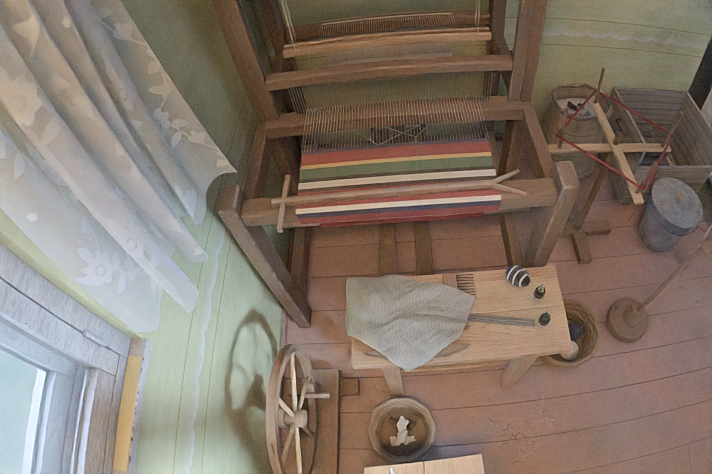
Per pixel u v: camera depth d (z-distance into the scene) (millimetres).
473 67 1124
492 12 1441
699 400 1330
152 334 821
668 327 1523
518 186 1020
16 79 342
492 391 1516
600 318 1600
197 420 955
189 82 1034
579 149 1287
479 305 1165
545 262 1283
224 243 1239
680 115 1192
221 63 1239
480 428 1448
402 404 1470
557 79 1818
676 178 1679
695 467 1190
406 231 1938
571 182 972
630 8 1439
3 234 450
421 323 1127
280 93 1511
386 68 1137
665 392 1384
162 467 764
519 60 1104
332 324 1742
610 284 1672
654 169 1210
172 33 928
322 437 1428
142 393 732
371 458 1437
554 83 1840
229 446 1106
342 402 1564
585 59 1703
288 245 1919
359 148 1141
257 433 1329
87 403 631
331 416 1467
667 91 1723
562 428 1397
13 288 486
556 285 1164
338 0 1520
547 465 1332
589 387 1460
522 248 1821
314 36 1561
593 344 1458
